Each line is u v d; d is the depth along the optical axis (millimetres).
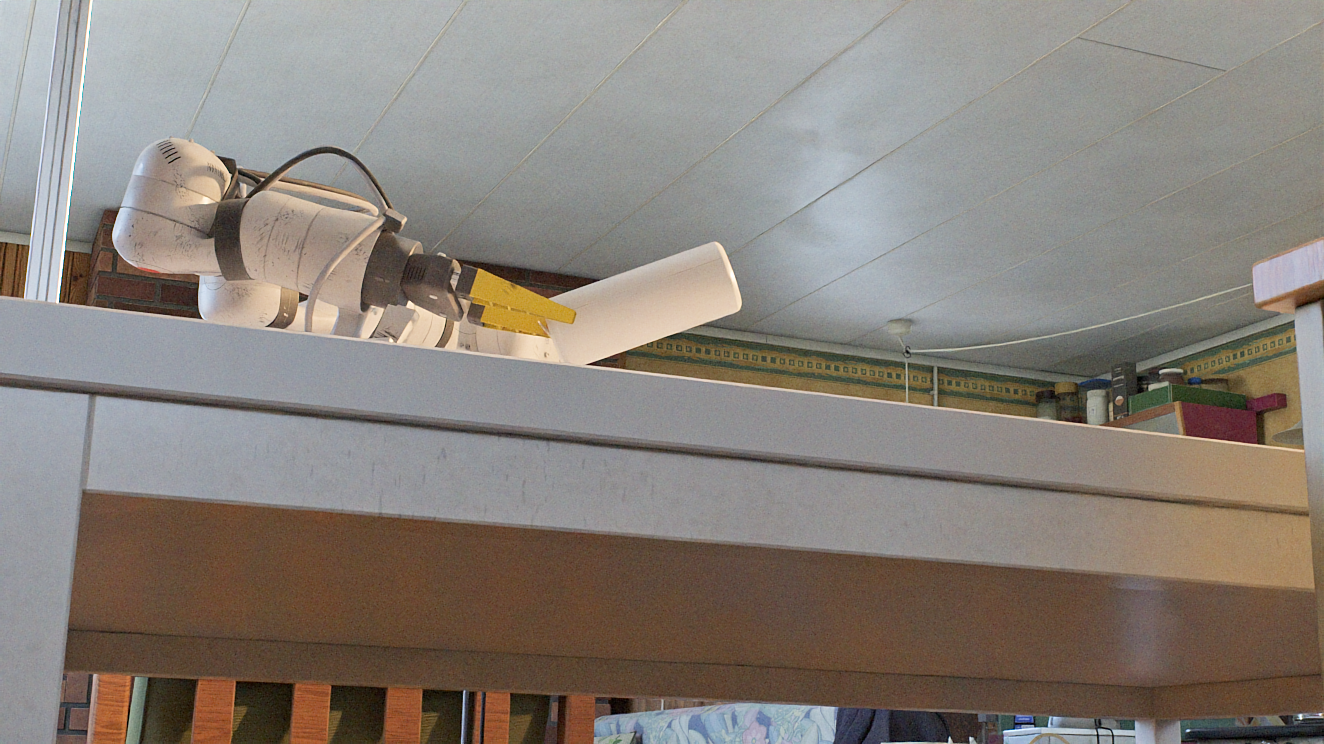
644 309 1301
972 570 860
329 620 1608
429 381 742
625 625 1595
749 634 1656
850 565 852
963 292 5446
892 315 5723
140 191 1319
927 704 2116
